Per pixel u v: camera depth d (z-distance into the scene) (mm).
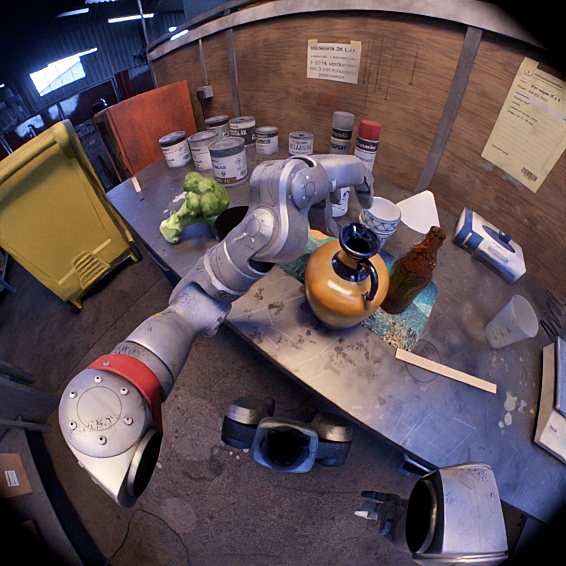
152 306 1399
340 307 256
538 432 185
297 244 195
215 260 211
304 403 1073
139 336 165
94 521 512
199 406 1051
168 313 218
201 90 777
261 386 1126
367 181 265
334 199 341
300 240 196
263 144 708
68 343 1190
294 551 582
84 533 441
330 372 321
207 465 866
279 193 170
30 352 1089
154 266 1603
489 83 235
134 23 2891
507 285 407
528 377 268
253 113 810
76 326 1279
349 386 308
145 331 173
